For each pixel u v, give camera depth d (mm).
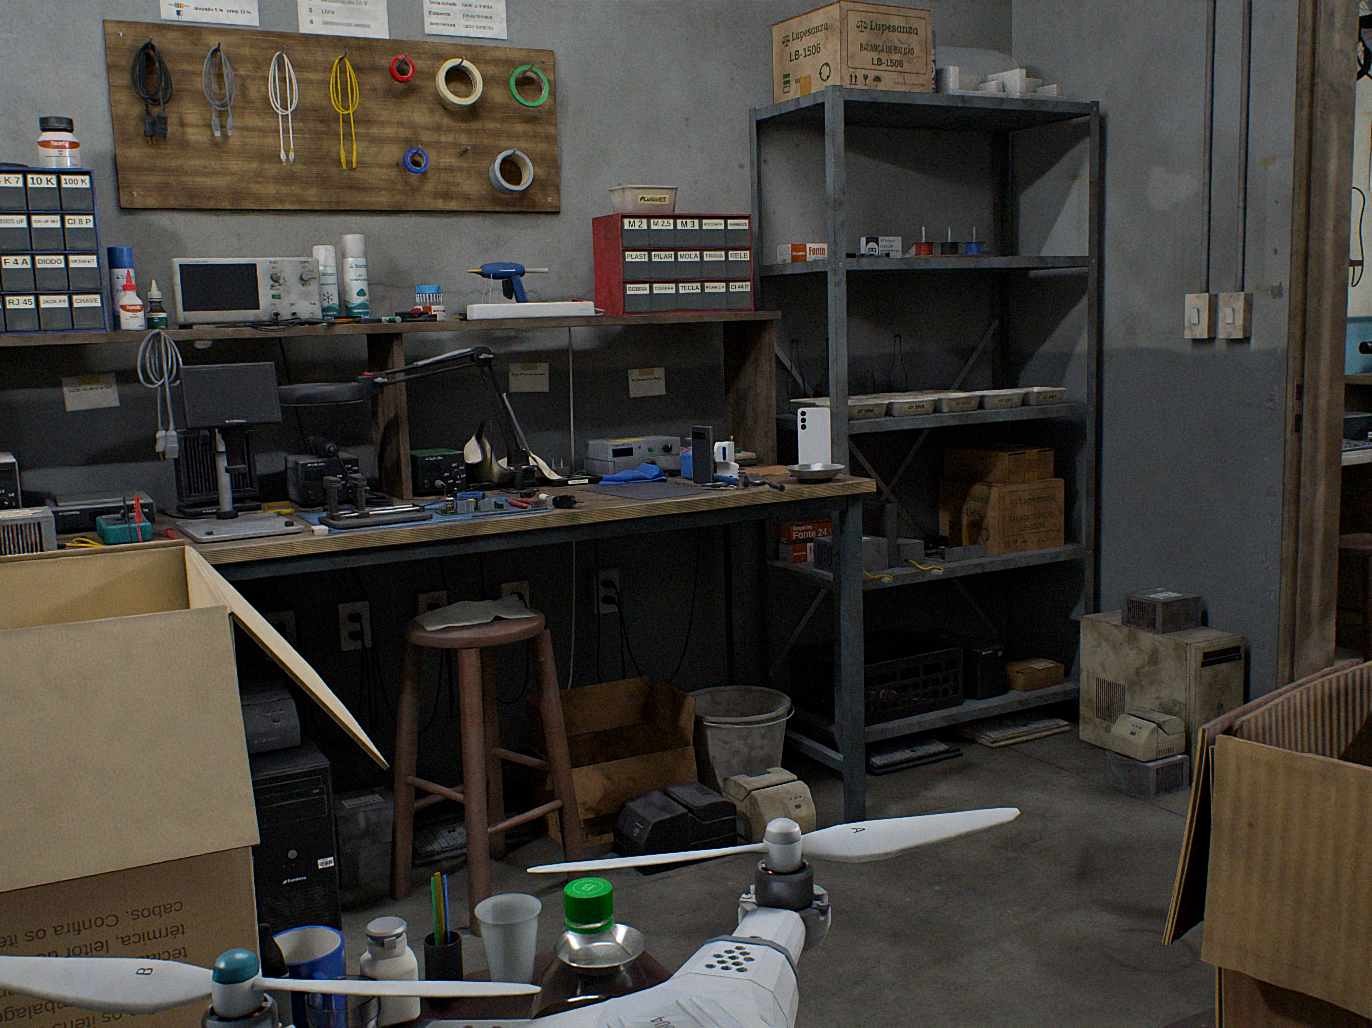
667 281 3350
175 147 2957
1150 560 3758
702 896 2867
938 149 3959
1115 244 3760
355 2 3114
